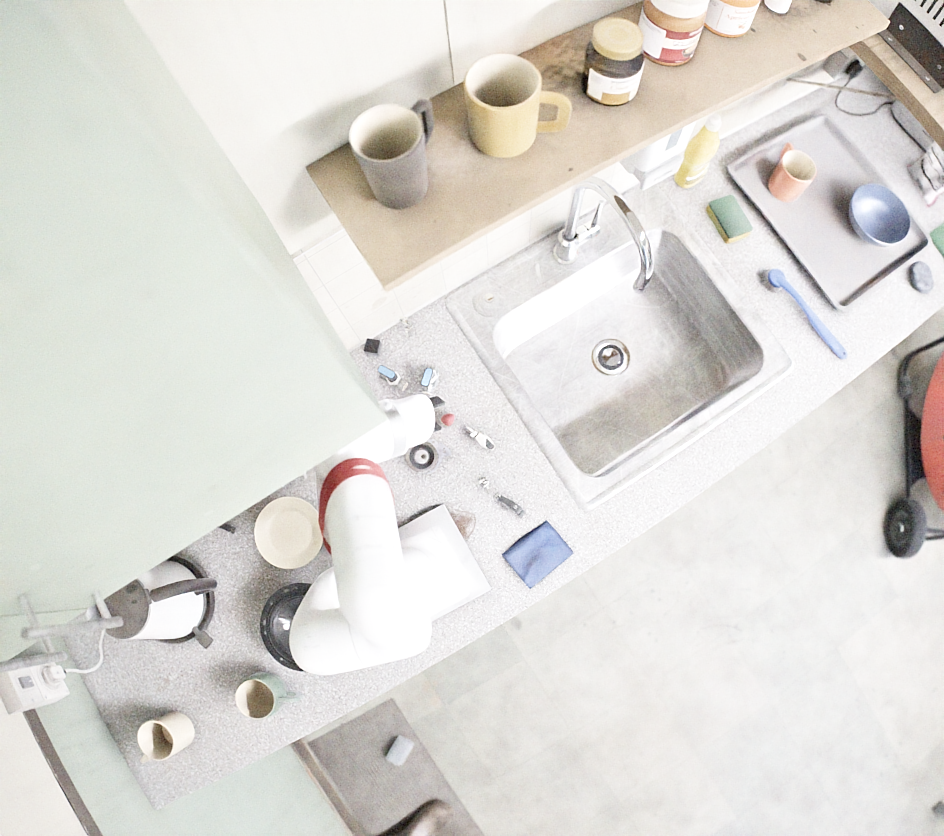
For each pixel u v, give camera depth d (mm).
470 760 1971
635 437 1418
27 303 241
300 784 1816
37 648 1139
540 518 1230
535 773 1948
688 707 1958
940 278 1272
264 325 383
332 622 746
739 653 1982
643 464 1235
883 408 2111
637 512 1219
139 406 376
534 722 1985
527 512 1234
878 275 1279
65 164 196
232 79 574
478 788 1949
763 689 1948
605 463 1411
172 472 497
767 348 1264
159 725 1169
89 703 1190
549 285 1322
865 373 2143
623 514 1220
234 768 1162
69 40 156
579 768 1941
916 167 1303
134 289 280
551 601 2065
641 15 709
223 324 355
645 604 2041
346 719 2024
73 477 401
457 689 2024
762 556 2042
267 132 670
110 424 373
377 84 697
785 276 1296
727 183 1350
